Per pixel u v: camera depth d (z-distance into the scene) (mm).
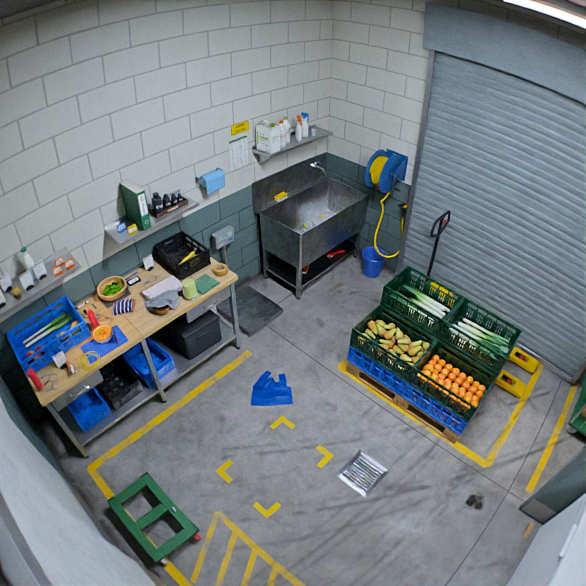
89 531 1501
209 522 2728
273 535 2672
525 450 3089
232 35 2932
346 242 4985
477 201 3580
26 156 2235
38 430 3017
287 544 2620
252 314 4214
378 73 3632
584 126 2472
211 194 3706
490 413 3408
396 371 3315
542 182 3003
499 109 2965
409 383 3254
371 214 4667
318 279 4739
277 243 4211
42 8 1728
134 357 3602
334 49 3800
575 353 3425
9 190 2248
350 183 4651
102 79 2371
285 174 4287
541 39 2212
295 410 3493
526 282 3566
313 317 4304
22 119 2076
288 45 3404
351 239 5092
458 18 2592
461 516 2713
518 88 2737
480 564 2385
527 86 2667
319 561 2518
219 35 2847
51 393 2480
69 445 3104
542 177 2984
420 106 3528
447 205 3842
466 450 3150
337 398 3584
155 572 2344
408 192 4156
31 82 1985
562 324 3432
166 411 3444
